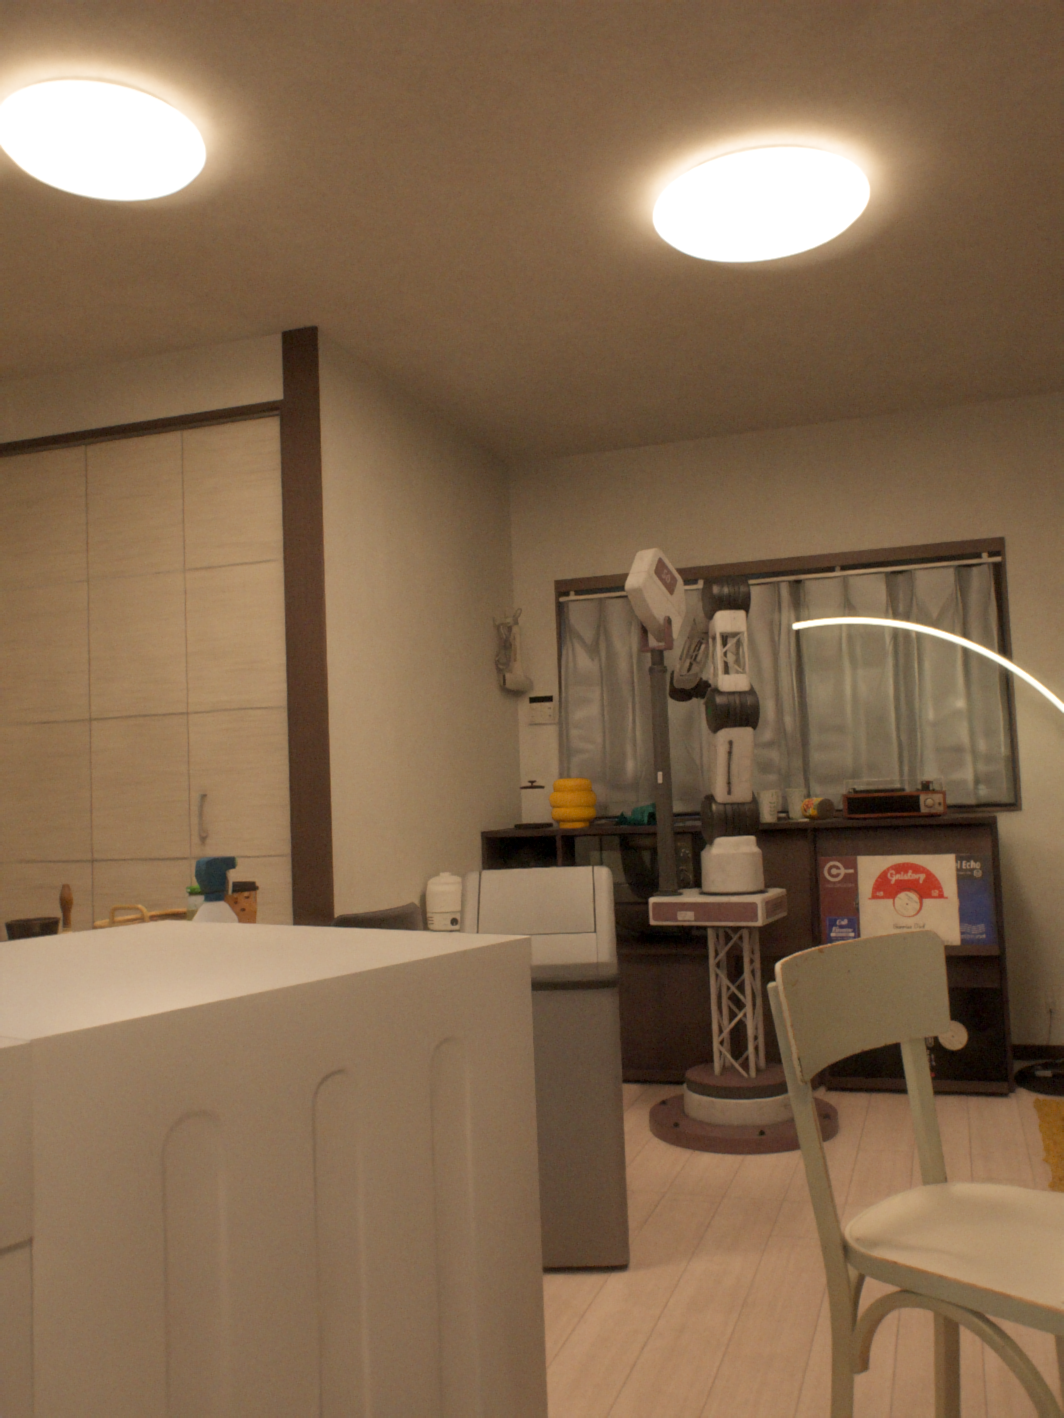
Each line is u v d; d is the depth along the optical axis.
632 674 4.835
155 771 3.639
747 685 3.624
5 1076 0.795
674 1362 2.171
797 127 2.557
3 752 3.817
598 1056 2.612
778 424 4.674
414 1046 1.122
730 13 2.170
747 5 2.149
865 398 4.398
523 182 2.740
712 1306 2.398
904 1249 1.456
